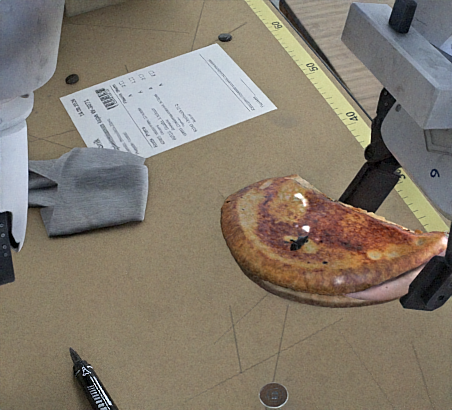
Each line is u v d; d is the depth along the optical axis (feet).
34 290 2.177
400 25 1.196
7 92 1.275
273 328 2.066
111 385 1.953
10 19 1.187
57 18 1.294
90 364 1.959
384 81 1.205
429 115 1.108
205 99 2.756
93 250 2.278
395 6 1.201
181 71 2.879
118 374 1.977
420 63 1.126
